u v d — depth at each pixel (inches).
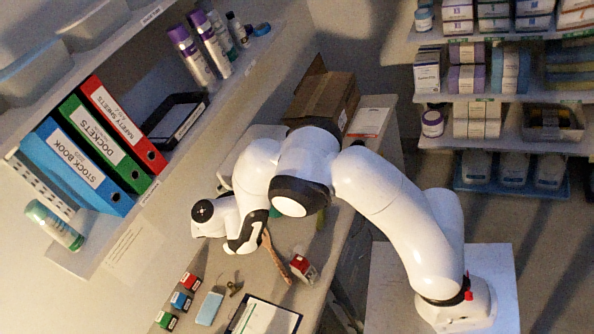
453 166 91.92
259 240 36.44
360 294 58.26
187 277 48.48
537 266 66.85
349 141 60.54
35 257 34.22
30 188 33.46
